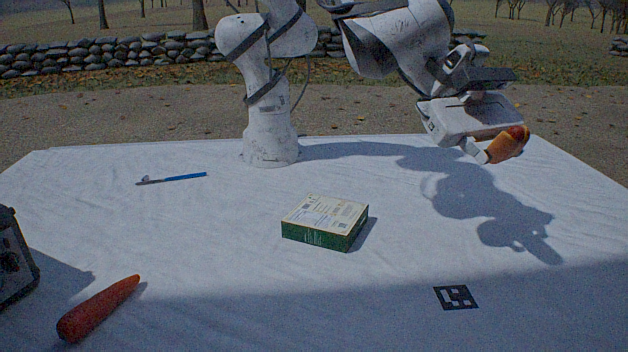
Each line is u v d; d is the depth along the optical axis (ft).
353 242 2.418
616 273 2.073
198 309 1.886
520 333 1.716
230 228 2.572
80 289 1.984
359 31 1.973
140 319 1.809
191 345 1.677
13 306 1.828
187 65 29.444
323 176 3.319
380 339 1.719
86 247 2.343
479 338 1.704
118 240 2.424
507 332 1.727
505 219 2.661
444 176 3.319
